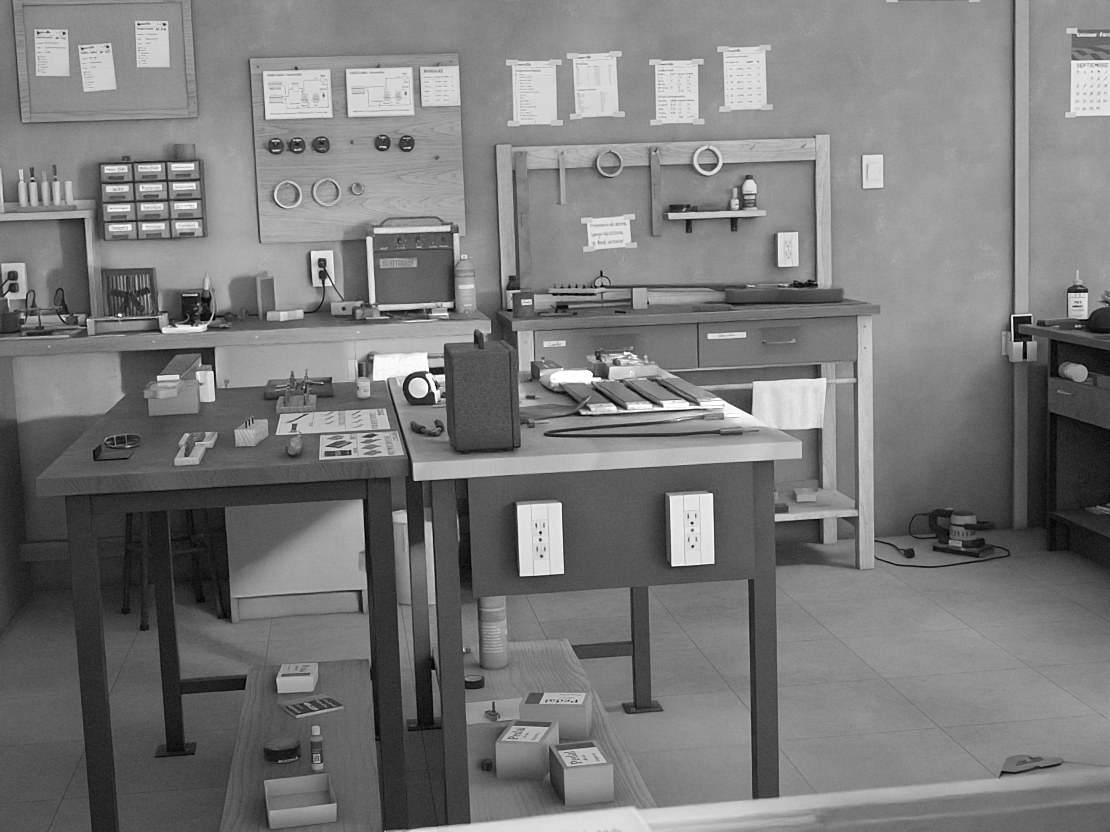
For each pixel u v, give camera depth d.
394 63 5.430
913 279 5.799
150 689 4.360
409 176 5.486
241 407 3.438
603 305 5.634
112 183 5.369
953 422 5.891
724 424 2.947
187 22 5.323
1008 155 5.787
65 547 5.352
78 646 2.686
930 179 5.759
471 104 5.503
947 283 5.819
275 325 5.018
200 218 5.423
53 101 5.304
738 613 4.927
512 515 2.676
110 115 5.328
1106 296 5.409
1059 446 5.544
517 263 5.596
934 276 5.809
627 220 5.628
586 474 2.684
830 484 5.801
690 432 2.818
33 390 5.427
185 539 5.231
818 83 5.658
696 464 2.711
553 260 5.611
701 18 5.572
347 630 4.890
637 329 5.212
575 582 2.706
